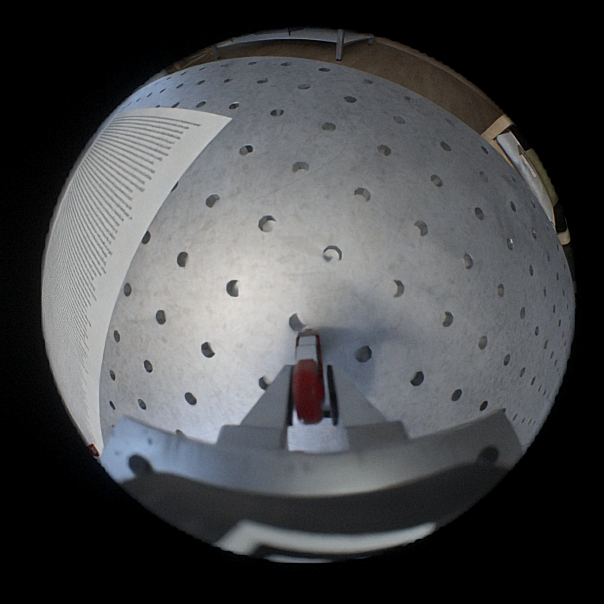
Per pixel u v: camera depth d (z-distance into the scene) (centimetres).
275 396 7.1
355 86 13.9
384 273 14.0
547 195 44.8
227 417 14.4
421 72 81.2
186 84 14.4
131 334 14.6
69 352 15.1
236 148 14.2
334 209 14.1
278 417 6.1
